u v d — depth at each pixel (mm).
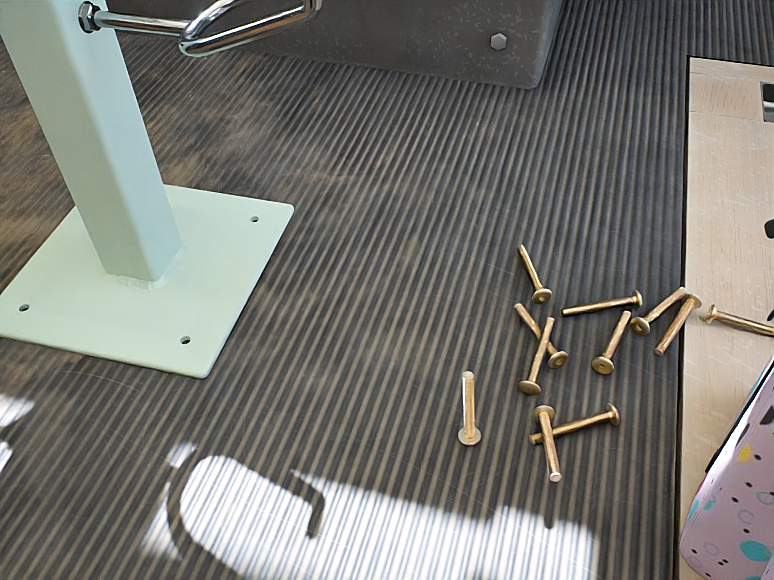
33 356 559
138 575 442
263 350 559
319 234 647
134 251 572
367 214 664
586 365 543
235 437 507
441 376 539
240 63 850
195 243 633
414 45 806
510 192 682
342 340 564
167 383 539
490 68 799
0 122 776
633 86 802
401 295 595
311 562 445
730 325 567
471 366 545
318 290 601
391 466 489
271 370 545
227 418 517
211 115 778
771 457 339
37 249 640
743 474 358
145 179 550
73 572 444
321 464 491
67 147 506
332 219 660
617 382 532
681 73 818
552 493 473
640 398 522
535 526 458
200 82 824
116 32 907
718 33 878
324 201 678
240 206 666
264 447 501
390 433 506
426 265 618
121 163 516
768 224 337
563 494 473
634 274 606
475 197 678
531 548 449
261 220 652
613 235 639
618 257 620
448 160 717
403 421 513
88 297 592
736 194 674
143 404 527
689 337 560
